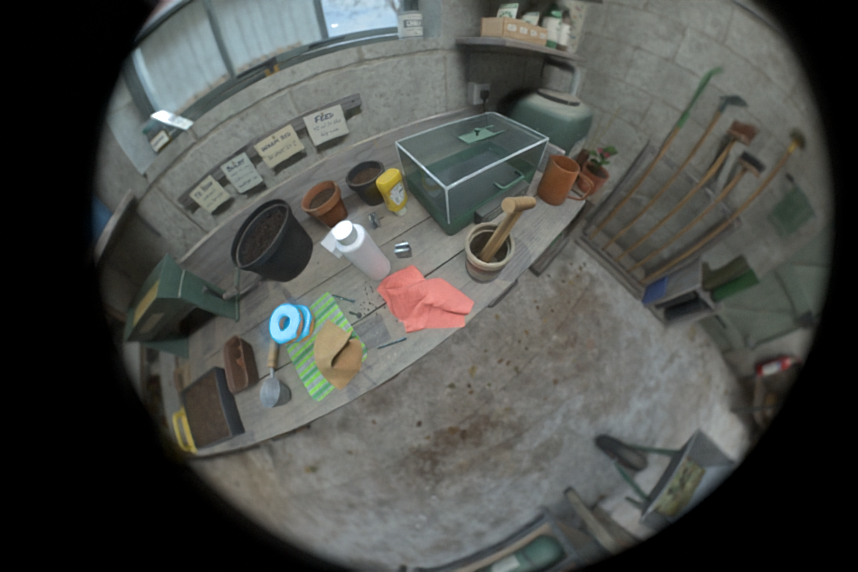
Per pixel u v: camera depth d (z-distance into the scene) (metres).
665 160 0.692
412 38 0.405
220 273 0.318
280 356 0.250
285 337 0.234
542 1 0.478
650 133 0.805
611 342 0.904
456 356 0.928
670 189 0.832
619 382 0.713
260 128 0.281
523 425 0.642
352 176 0.507
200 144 0.169
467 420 0.678
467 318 0.361
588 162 1.122
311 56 0.333
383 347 0.308
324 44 0.335
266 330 0.279
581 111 0.649
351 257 0.297
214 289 0.229
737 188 0.405
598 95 0.966
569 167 0.536
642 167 0.957
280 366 0.235
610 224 1.393
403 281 0.391
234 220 0.313
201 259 0.247
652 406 0.522
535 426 0.630
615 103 0.901
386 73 0.425
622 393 0.658
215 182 0.232
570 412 0.655
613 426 0.524
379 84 0.436
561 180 0.497
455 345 0.971
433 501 0.306
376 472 0.402
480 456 0.527
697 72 0.372
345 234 0.273
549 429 0.605
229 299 0.269
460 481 0.414
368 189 0.476
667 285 0.899
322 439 0.469
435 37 0.453
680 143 0.660
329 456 0.402
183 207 0.174
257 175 0.323
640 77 0.672
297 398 0.201
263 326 0.283
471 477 0.433
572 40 0.752
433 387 0.802
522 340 0.984
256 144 0.283
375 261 0.351
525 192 0.568
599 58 0.802
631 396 0.625
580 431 0.559
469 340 0.992
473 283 0.412
